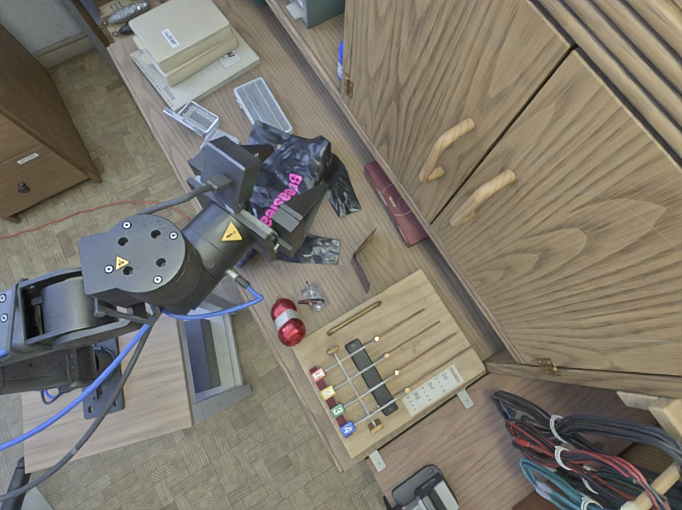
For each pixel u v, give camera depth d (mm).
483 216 465
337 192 818
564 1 247
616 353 378
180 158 846
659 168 247
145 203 1530
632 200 276
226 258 370
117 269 273
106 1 1381
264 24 949
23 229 1486
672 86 220
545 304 445
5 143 1151
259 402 1348
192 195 290
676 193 246
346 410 701
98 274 271
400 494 694
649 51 217
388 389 713
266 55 925
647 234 280
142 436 750
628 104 248
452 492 669
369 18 462
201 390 1120
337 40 718
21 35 1522
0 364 352
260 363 1383
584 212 322
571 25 249
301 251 788
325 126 878
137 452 1295
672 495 357
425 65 411
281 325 704
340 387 711
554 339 467
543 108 304
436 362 729
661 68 216
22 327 328
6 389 504
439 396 713
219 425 1325
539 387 761
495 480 715
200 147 843
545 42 272
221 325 1269
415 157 544
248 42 933
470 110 384
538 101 304
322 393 667
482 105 365
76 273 343
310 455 1309
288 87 903
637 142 251
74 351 639
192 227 365
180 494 1266
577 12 241
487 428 738
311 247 793
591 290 363
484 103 361
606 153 275
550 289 421
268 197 774
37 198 1408
